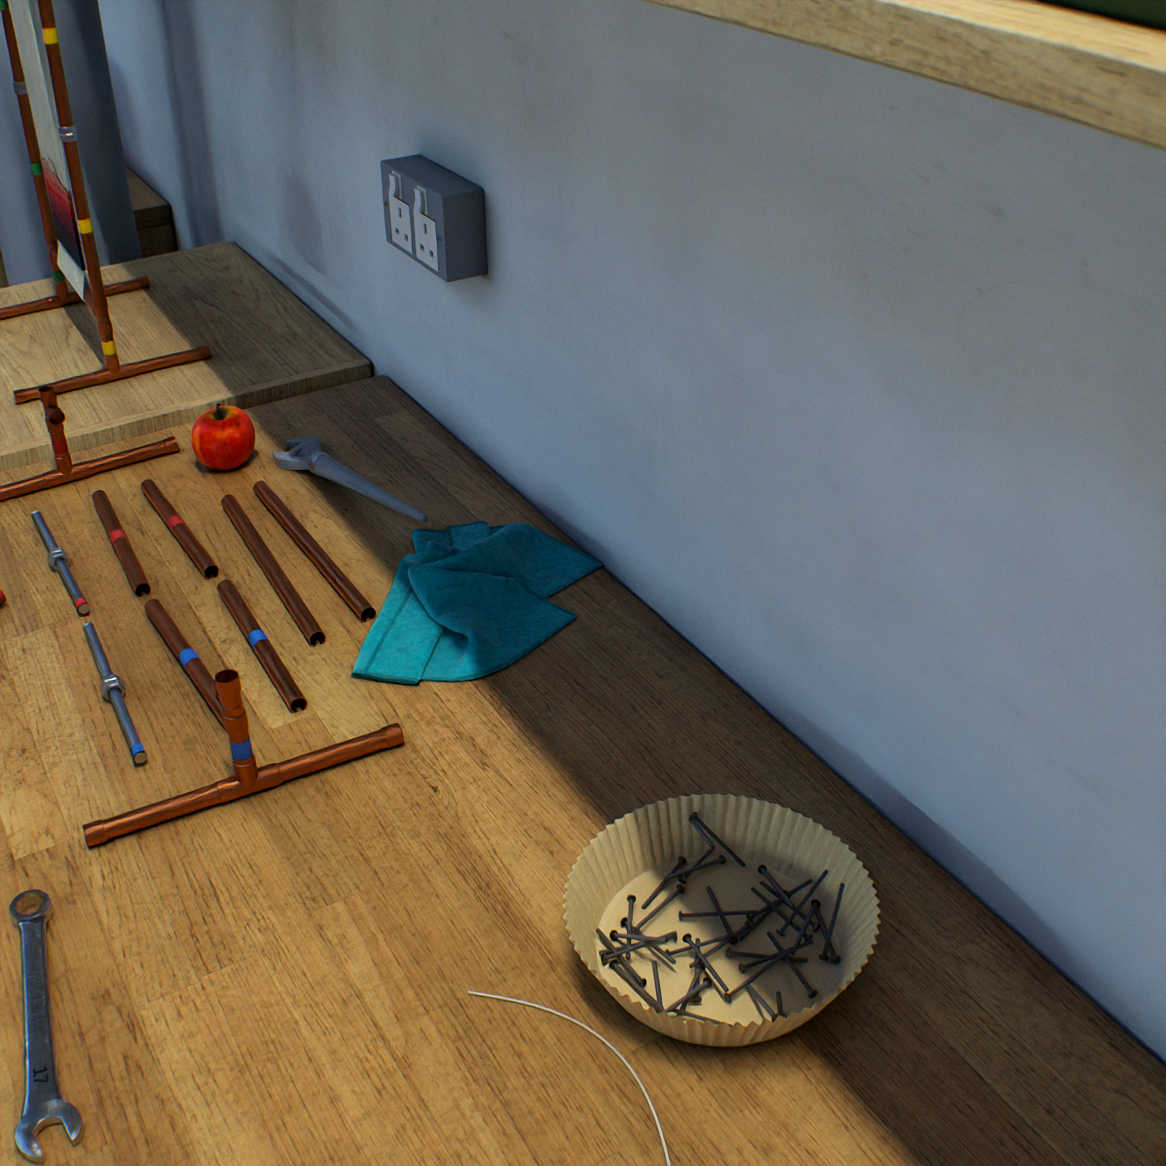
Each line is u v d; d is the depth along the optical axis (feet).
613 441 3.774
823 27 1.422
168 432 4.813
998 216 2.291
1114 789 2.453
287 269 5.978
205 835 3.066
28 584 3.961
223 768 3.265
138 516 4.302
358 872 2.972
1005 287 2.328
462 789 3.207
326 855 3.016
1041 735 2.589
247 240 6.413
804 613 3.194
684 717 3.438
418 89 4.207
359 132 4.749
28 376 5.250
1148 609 2.258
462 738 3.367
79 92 6.162
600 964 2.749
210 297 5.955
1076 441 2.292
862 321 2.695
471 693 3.522
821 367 2.857
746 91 2.789
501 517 4.292
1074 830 2.581
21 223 6.381
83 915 2.849
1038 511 2.422
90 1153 2.353
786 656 3.319
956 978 2.711
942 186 2.385
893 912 2.869
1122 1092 2.463
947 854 2.971
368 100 4.591
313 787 3.209
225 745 3.339
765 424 3.103
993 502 2.520
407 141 4.402
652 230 3.272
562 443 4.060
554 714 3.449
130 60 7.516
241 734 3.072
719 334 3.156
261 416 4.918
